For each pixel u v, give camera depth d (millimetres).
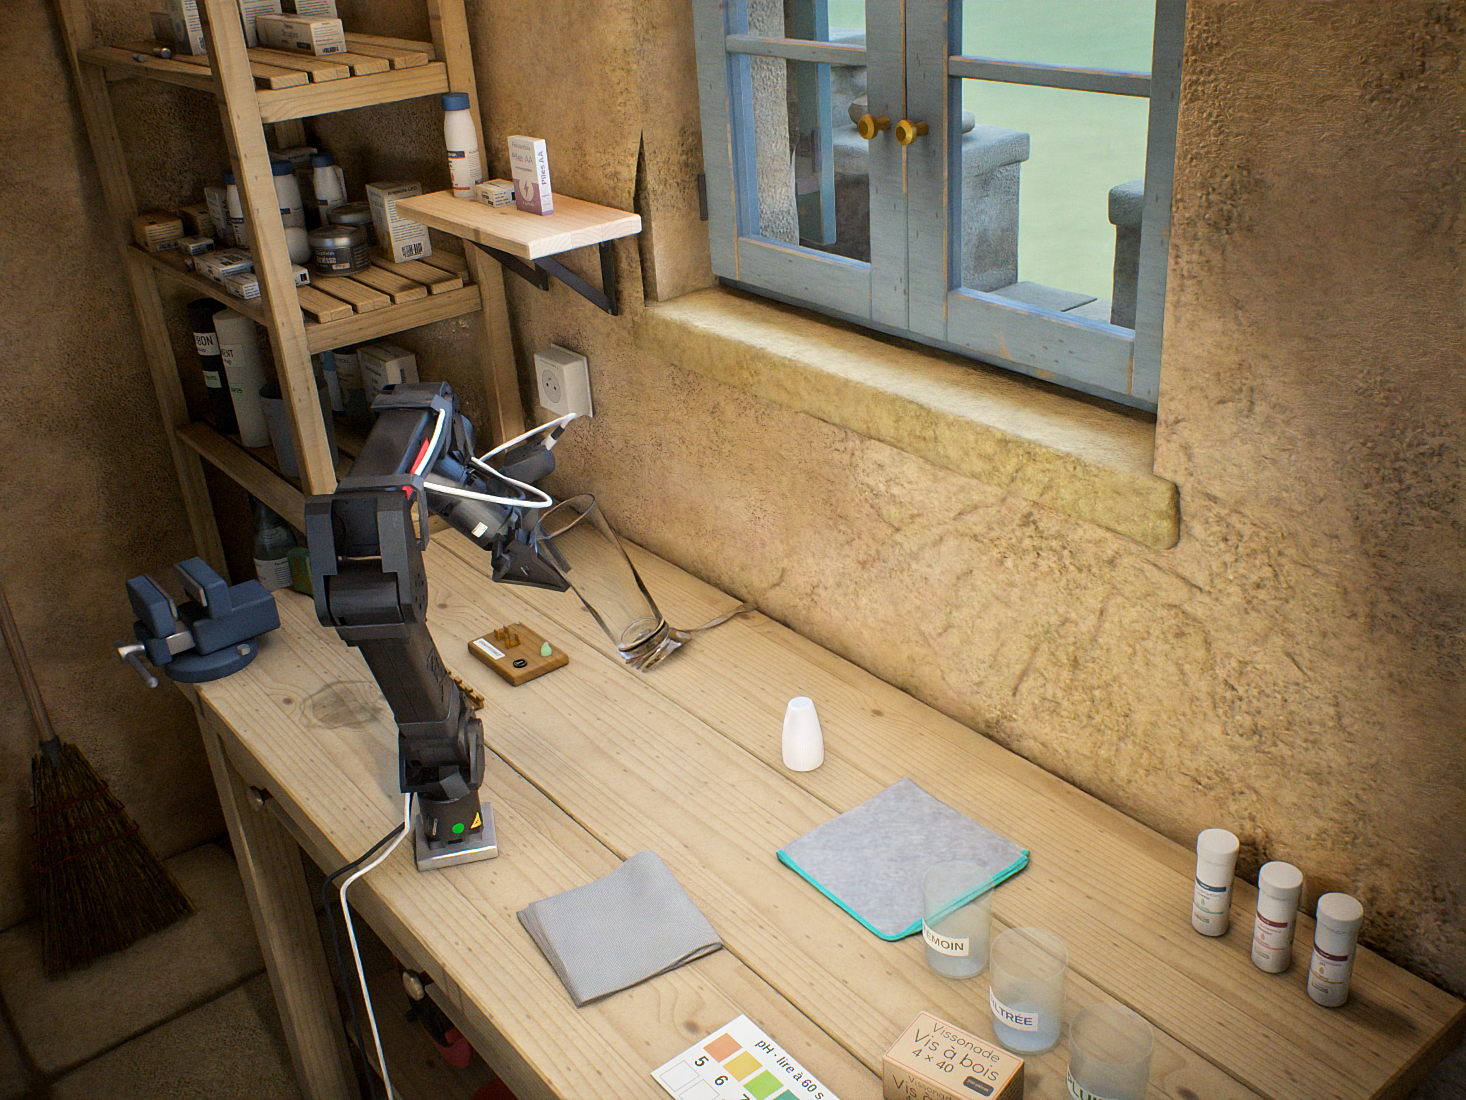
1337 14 1038
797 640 1824
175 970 2633
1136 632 1409
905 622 1684
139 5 2426
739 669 1771
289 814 1631
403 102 2291
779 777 1563
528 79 1987
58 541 2624
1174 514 1313
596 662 1807
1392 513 1133
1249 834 1358
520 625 1873
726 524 1922
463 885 1436
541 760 1622
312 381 2027
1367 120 1047
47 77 2368
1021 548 1497
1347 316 1123
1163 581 1363
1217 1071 1164
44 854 2576
